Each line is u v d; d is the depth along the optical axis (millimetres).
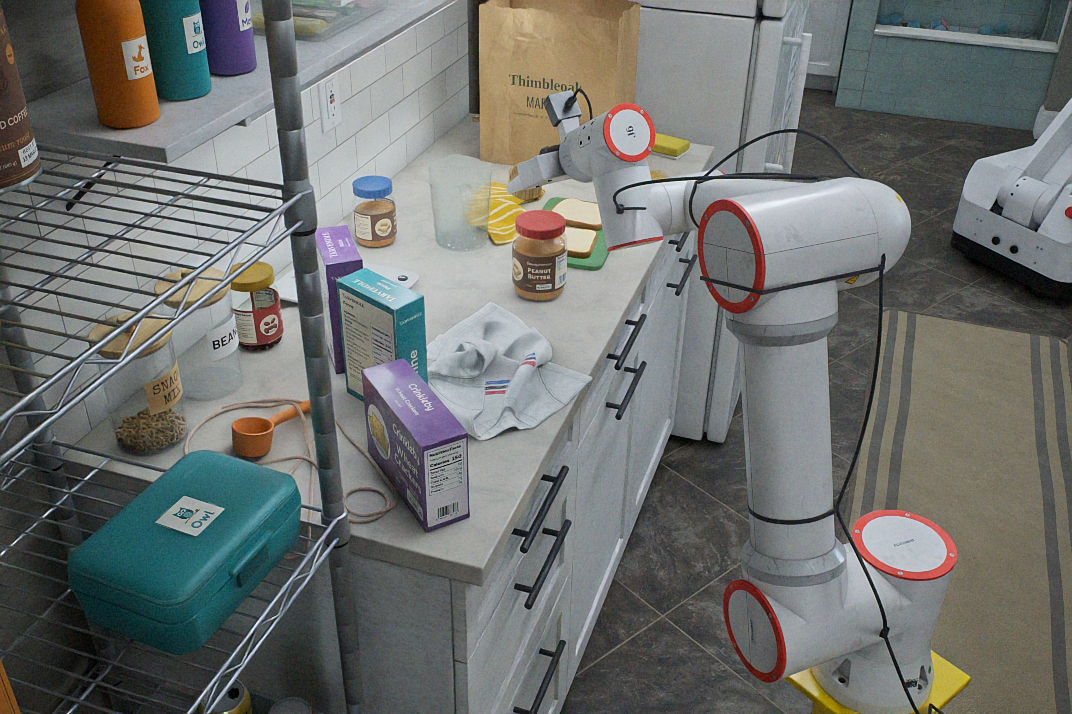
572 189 2222
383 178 1959
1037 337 3513
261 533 1102
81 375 1434
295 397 1554
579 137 1451
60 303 1369
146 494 1125
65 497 1254
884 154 4908
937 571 1171
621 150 1395
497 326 1724
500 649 1550
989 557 2605
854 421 3092
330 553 1257
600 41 2116
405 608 1348
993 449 2981
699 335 2764
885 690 1246
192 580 1020
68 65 1317
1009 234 3742
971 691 2252
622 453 2233
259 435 1405
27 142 1002
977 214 3840
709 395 2863
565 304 1804
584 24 2108
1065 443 3012
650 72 2449
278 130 978
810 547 1121
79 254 1386
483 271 1901
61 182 1330
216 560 1046
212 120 1223
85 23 1131
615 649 2338
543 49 2169
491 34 2186
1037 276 3689
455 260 1936
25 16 1238
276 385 1579
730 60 2375
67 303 1382
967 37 5126
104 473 1403
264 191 1785
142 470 1403
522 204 2152
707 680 2269
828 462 1113
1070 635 2392
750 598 1159
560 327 1739
